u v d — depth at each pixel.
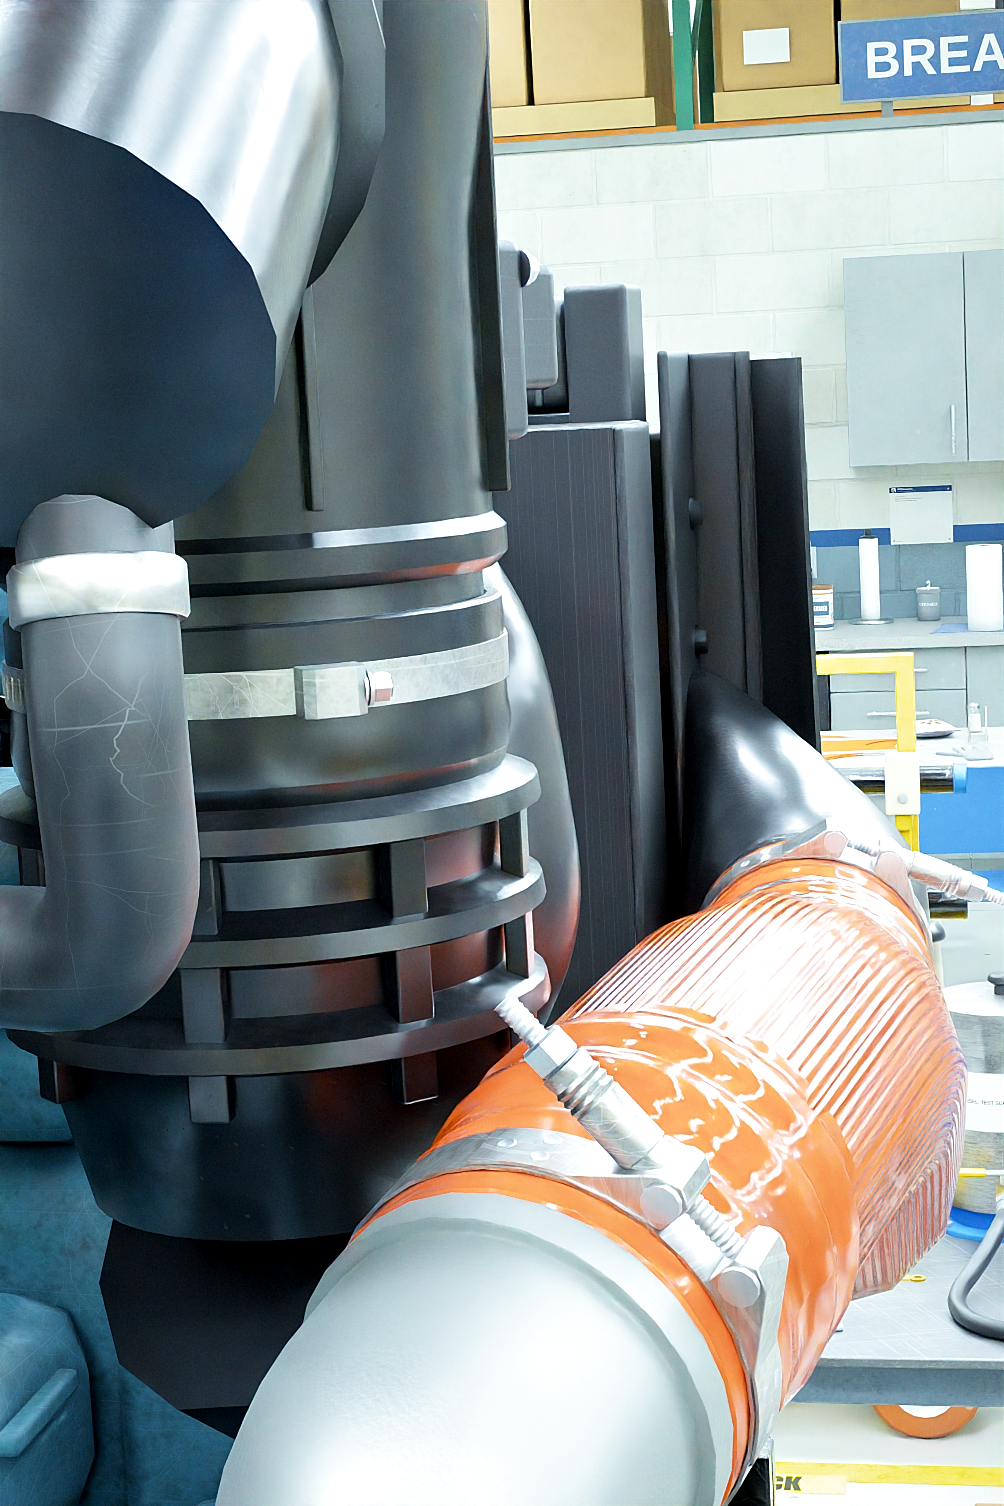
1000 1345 2.780
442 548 0.750
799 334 9.240
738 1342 0.634
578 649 1.295
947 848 6.718
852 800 1.332
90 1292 0.962
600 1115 0.631
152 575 0.522
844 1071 0.734
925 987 0.820
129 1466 0.967
